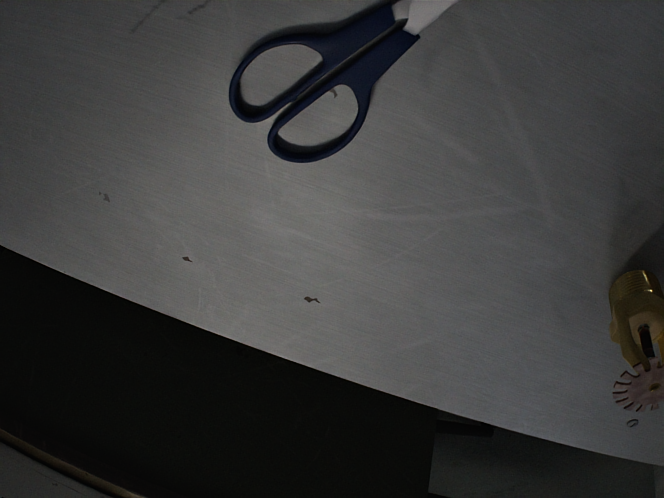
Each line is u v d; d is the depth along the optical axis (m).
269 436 0.664
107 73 0.212
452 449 1.733
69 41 0.205
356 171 0.219
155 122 0.223
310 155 0.215
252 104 0.209
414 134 0.203
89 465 0.540
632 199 0.198
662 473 1.078
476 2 0.166
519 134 0.193
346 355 0.295
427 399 0.306
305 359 0.305
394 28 0.178
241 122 0.215
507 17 0.166
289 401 0.708
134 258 0.281
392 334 0.276
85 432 0.594
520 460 1.711
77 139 0.238
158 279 0.288
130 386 0.657
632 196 0.197
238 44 0.193
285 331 0.292
